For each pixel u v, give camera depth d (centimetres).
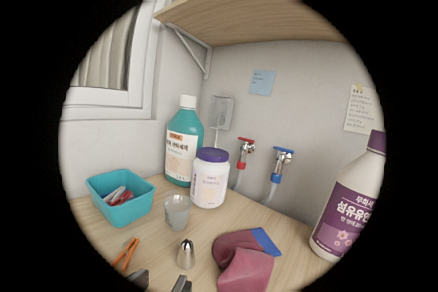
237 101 51.1
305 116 39.5
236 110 51.8
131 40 37.3
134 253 22.5
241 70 48.8
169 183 47.6
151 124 45.6
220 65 53.2
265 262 21.3
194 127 41.7
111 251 21.3
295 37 36.2
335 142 35.9
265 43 42.8
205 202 37.0
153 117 47.6
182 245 21.4
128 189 39.0
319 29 29.1
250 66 46.7
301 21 28.3
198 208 38.0
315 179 39.8
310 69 37.0
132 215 28.4
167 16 34.3
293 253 27.3
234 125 53.0
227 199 43.9
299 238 31.6
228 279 19.4
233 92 51.6
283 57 40.5
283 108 42.7
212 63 55.1
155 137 48.0
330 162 37.2
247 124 50.0
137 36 37.8
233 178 56.1
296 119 41.0
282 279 21.5
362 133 31.7
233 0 25.9
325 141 37.4
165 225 30.5
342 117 34.3
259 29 36.2
